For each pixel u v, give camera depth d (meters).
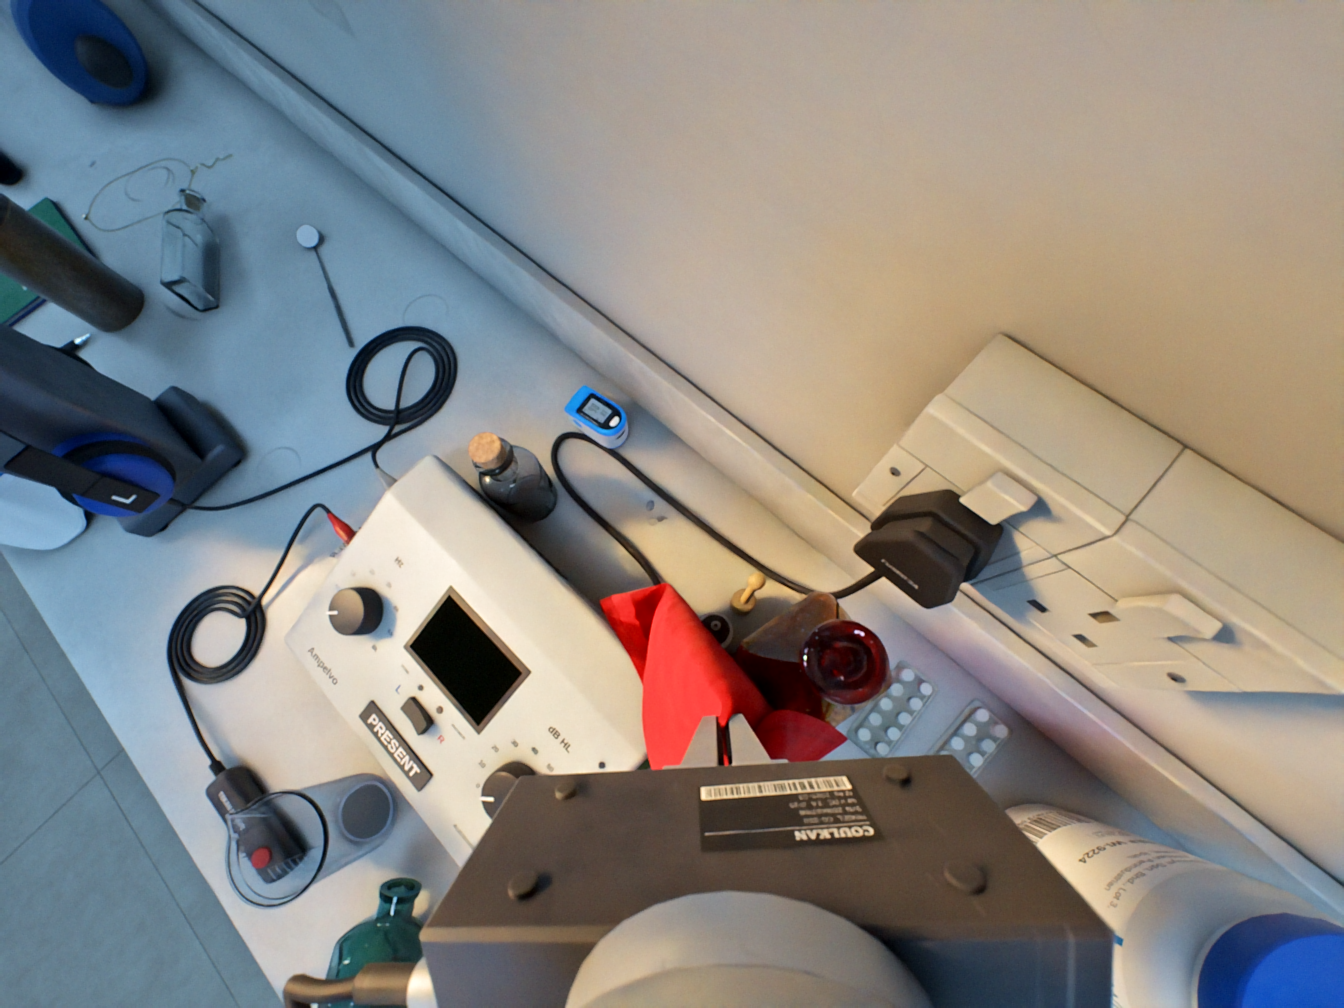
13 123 0.680
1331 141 0.098
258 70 0.552
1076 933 0.077
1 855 1.331
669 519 0.446
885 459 0.208
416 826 0.404
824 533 0.387
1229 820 0.284
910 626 0.403
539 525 0.457
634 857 0.105
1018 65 0.122
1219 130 0.108
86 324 0.575
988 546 0.184
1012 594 0.216
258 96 0.643
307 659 0.416
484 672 0.364
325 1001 0.107
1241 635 0.147
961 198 0.154
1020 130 0.132
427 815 0.376
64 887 1.294
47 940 1.265
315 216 0.581
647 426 0.471
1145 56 0.107
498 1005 0.093
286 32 0.450
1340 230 0.106
